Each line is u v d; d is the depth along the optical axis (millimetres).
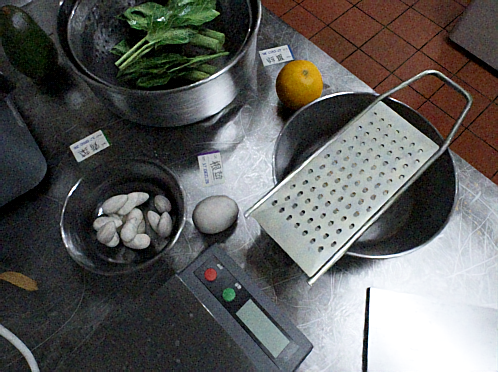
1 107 427
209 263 398
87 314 394
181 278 388
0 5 939
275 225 355
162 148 478
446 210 373
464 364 363
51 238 429
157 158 472
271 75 526
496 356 366
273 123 492
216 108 465
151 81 452
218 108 468
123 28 533
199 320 360
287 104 470
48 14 579
